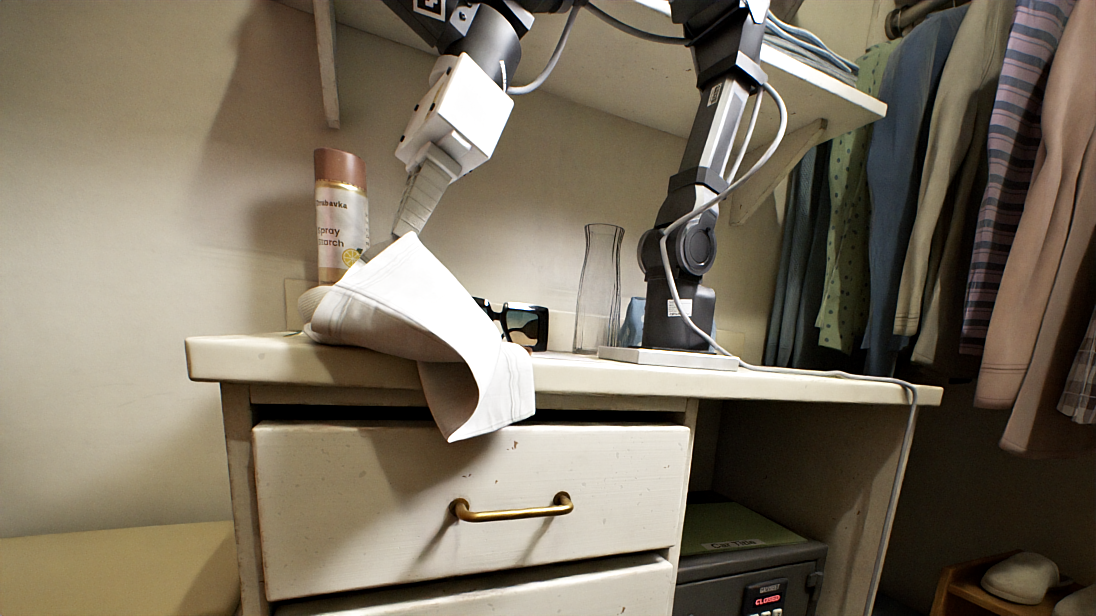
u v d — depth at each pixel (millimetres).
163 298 640
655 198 914
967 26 713
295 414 497
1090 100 598
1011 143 678
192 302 654
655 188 909
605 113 835
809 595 839
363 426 379
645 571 539
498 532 447
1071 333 708
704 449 1118
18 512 627
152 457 675
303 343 359
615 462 485
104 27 560
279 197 668
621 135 857
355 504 386
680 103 782
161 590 499
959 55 721
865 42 1042
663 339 581
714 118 552
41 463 626
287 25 629
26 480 623
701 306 590
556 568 522
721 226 994
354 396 382
